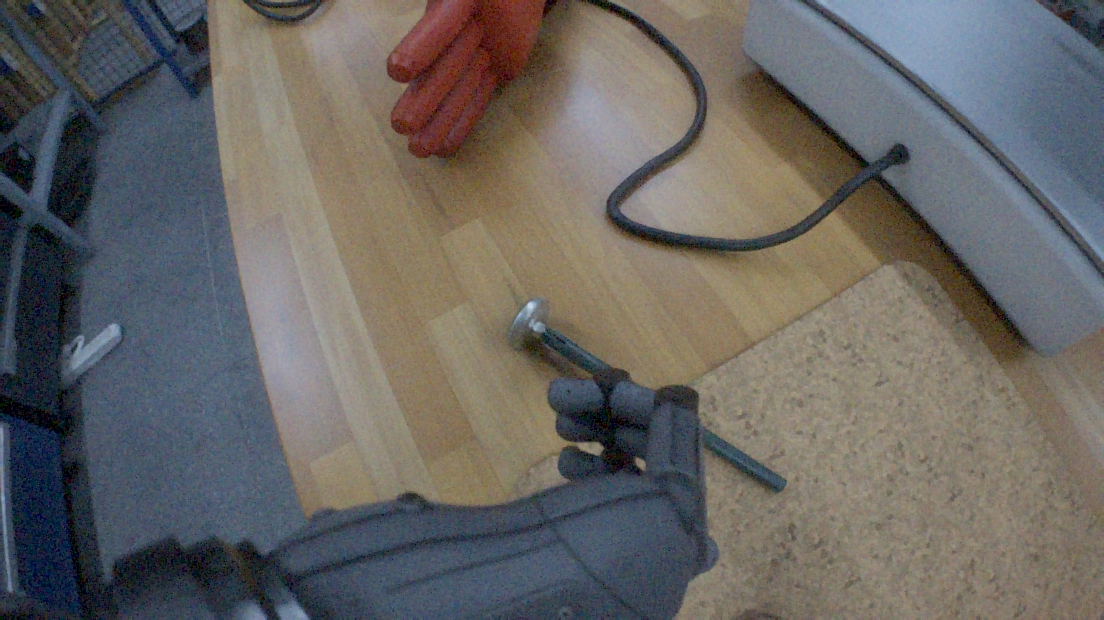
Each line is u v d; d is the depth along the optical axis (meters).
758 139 0.303
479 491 0.226
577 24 0.373
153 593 0.052
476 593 0.075
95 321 1.424
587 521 0.088
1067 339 0.184
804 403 0.225
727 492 0.211
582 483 0.096
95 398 1.288
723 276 0.263
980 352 0.223
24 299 1.160
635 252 0.274
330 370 0.261
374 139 0.335
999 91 0.201
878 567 0.187
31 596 0.766
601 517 0.089
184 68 1.796
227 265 1.450
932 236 0.260
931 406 0.215
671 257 0.271
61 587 0.863
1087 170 0.175
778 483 0.203
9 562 0.735
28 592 0.764
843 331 0.238
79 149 1.930
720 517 0.207
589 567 0.084
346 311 0.276
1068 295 0.175
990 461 0.198
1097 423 0.197
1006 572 0.173
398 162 0.322
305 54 0.400
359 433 0.244
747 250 0.258
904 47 0.219
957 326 0.231
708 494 0.212
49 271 1.323
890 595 0.180
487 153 0.317
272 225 0.311
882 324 0.237
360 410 0.249
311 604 0.068
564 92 0.336
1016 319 0.211
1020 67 0.210
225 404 1.239
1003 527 0.183
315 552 0.073
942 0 0.240
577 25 0.372
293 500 1.110
